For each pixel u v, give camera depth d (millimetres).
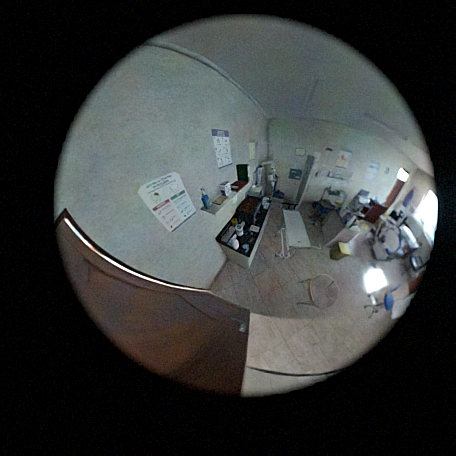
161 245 502
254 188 1780
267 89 752
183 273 711
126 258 270
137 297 165
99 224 148
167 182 482
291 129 2024
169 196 516
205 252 1006
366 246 1339
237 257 1264
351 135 1290
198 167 679
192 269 828
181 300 435
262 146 2122
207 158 737
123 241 267
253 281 1348
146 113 221
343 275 1079
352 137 1302
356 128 1083
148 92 157
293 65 275
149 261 412
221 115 693
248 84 658
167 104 287
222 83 506
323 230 1956
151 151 338
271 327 727
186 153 545
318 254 1585
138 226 352
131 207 308
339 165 1920
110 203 202
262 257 1712
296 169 2589
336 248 1363
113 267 167
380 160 1043
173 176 510
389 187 1107
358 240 1562
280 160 2732
